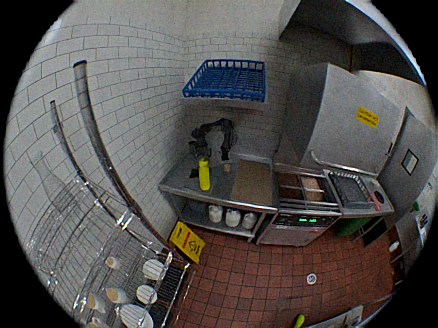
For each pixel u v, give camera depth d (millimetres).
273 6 506
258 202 942
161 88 855
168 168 1204
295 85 769
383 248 673
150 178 950
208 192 1013
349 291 486
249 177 1170
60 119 224
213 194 1004
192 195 975
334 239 1263
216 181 1123
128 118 635
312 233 984
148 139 861
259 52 844
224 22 717
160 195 1116
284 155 1292
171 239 944
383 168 950
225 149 1275
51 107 151
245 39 795
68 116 262
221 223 1415
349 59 560
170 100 1015
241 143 1397
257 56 872
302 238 1071
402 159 554
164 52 724
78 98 103
